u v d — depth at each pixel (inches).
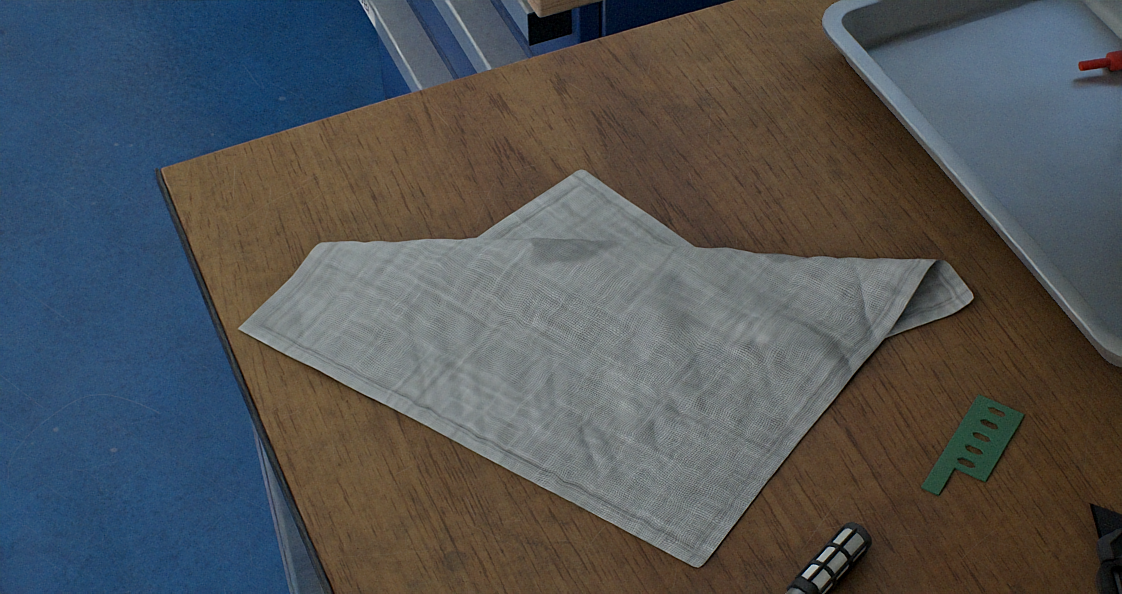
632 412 35.70
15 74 98.53
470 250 37.91
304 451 35.32
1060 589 32.68
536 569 33.39
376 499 34.53
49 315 86.51
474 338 37.04
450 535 33.94
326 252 38.40
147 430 81.71
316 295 37.92
